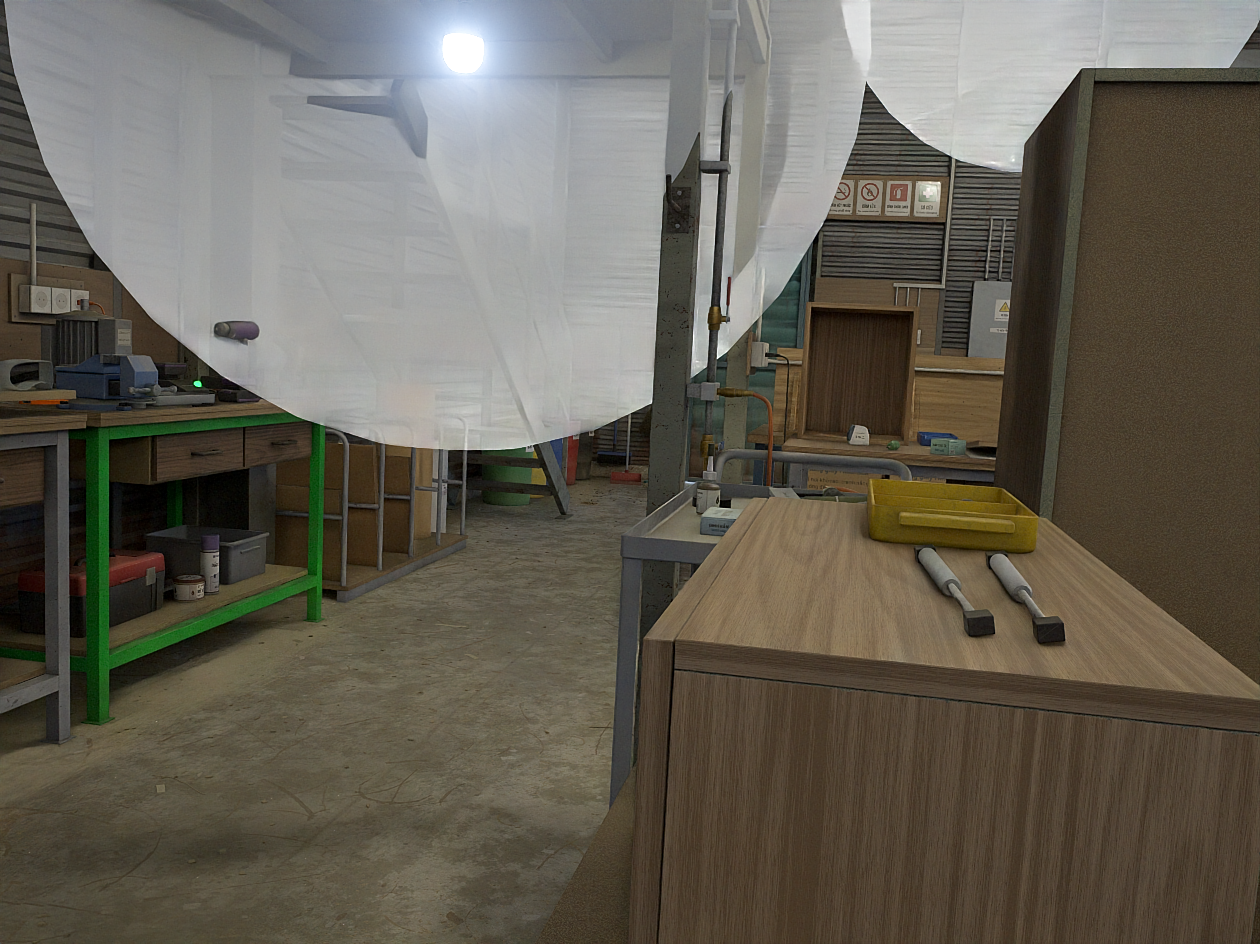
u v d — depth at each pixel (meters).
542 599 4.643
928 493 1.226
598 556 5.698
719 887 0.627
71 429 2.835
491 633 4.045
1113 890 0.583
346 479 4.351
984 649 0.631
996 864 0.594
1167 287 1.512
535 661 3.711
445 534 5.728
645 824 0.635
